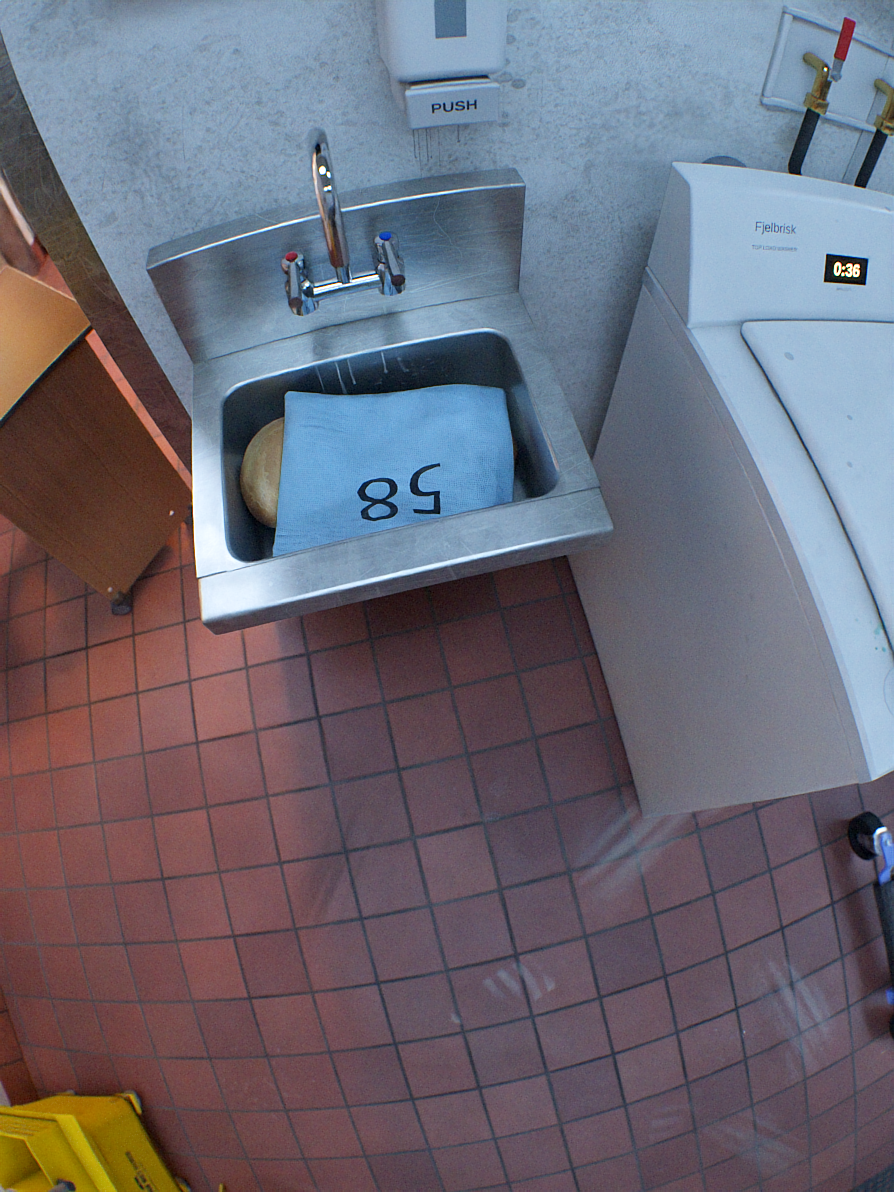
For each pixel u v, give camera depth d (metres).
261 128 0.484
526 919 1.285
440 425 0.735
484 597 1.535
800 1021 1.157
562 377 1.035
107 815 1.358
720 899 1.282
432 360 0.764
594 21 0.413
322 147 0.393
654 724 1.141
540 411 0.687
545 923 1.281
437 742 1.422
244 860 1.331
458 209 0.606
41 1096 1.055
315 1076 1.153
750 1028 1.164
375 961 1.256
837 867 1.287
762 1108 1.076
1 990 1.161
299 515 0.708
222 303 0.647
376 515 0.700
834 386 0.611
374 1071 1.161
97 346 1.885
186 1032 1.178
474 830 1.355
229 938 1.268
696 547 0.809
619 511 1.082
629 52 0.455
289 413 0.718
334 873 1.324
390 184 0.587
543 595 1.534
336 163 0.557
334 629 1.513
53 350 0.907
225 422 0.707
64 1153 0.678
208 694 1.462
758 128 0.557
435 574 0.638
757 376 0.641
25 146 0.372
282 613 0.635
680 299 0.653
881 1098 1.030
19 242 1.887
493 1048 1.181
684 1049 1.158
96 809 1.362
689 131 0.570
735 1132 1.057
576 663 1.477
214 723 1.439
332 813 1.369
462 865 1.329
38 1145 0.626
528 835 1.349
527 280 0.803
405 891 1.310
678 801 1.078
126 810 1.364
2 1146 0.648
